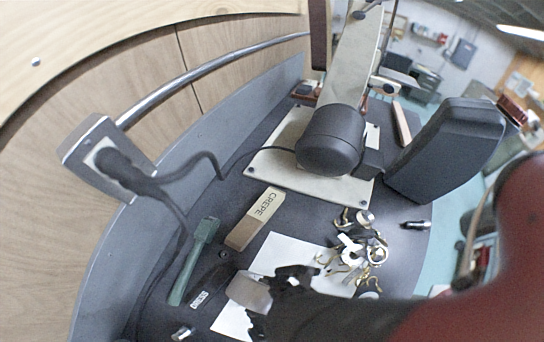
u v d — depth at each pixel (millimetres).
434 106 2365
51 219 81
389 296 231
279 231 337
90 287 106
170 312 205
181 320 196
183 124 265
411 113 603
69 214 108
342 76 326
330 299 89
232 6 159
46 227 72
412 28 1380
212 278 253
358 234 286
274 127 513
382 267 278
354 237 313
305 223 347
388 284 251
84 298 85
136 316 175
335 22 1978
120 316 143
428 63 1904
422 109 2220
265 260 299
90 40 53
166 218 287
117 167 102
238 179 408
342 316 57
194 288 253
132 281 204
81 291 88
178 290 229
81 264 113
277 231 337
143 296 218
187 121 271
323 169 332
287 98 612
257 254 307
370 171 350
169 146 251
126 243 196
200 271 278
